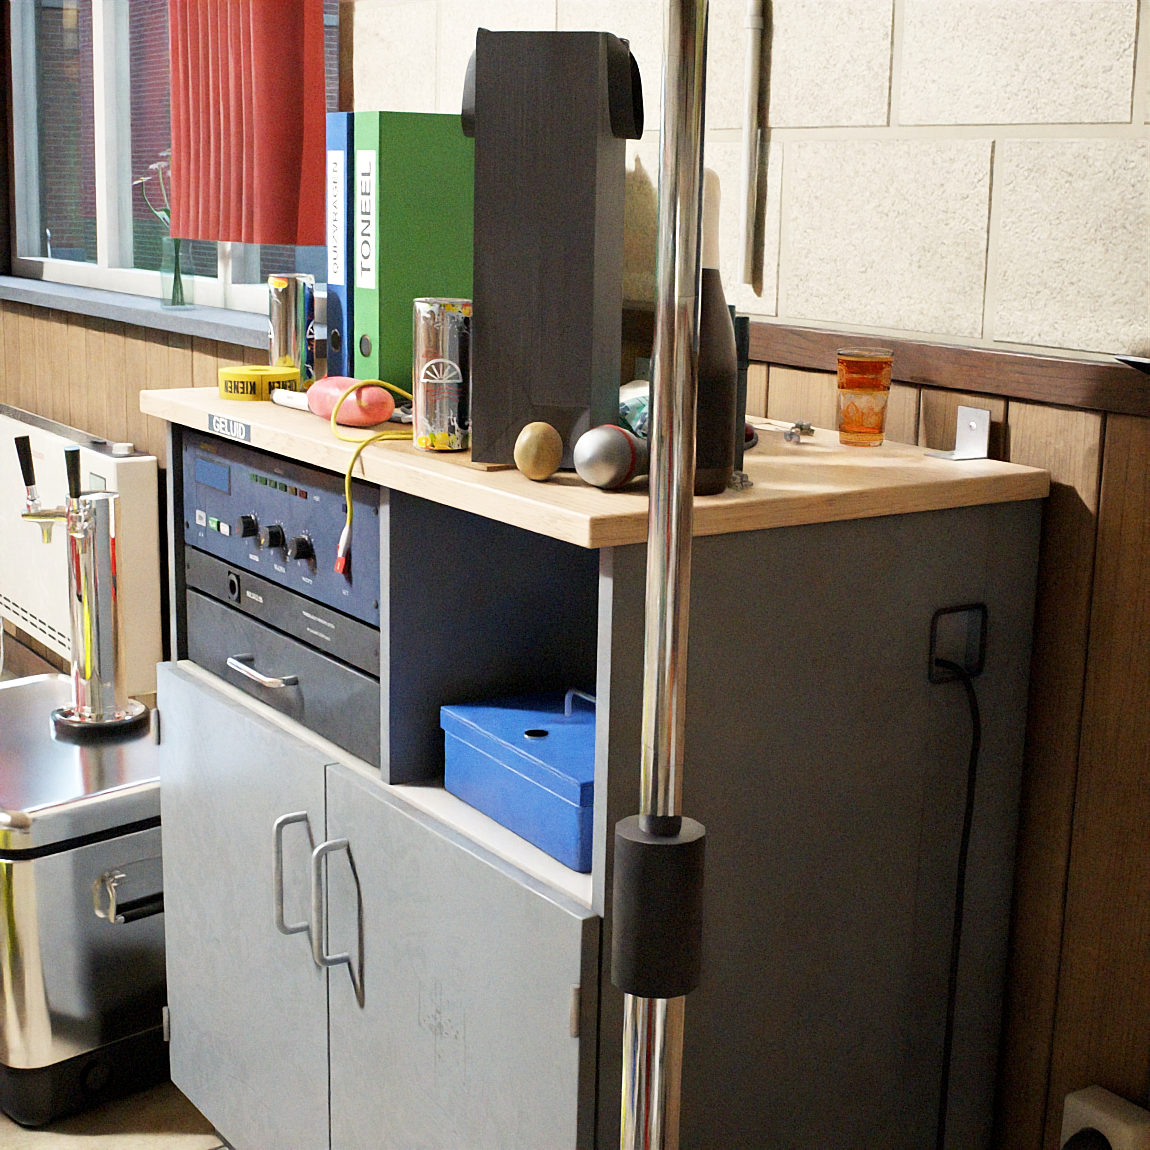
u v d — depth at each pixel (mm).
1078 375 1586
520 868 1522
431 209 2006
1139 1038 1614
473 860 1546
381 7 2591
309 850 1824
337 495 1754
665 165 602
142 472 3363
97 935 2269
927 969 1658
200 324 3092
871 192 1803
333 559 1775
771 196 1930
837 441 1770
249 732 1921
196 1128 2292
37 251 4442
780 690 1487
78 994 2263
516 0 2297
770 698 1482
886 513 1508
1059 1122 1704
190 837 2098
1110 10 1537
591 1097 1453
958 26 1684
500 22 2332
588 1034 1439
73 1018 2263
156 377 3426
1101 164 1563
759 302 1963
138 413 3523
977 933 1689
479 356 1529
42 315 3957
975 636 1621
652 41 2073
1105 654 1606
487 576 1727
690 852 645
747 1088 1552
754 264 1964
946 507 1548
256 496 1913
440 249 2022
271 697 1933
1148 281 1536
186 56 2887
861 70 1796
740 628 1449
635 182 2128
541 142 1481
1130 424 1558
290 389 2006
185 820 2106
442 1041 1628
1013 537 1616
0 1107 2297
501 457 1543
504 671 1758
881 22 1767
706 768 1456
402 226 1988
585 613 1801
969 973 1694
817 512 1463
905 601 1551
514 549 1739
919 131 1743
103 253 3906
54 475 3618
